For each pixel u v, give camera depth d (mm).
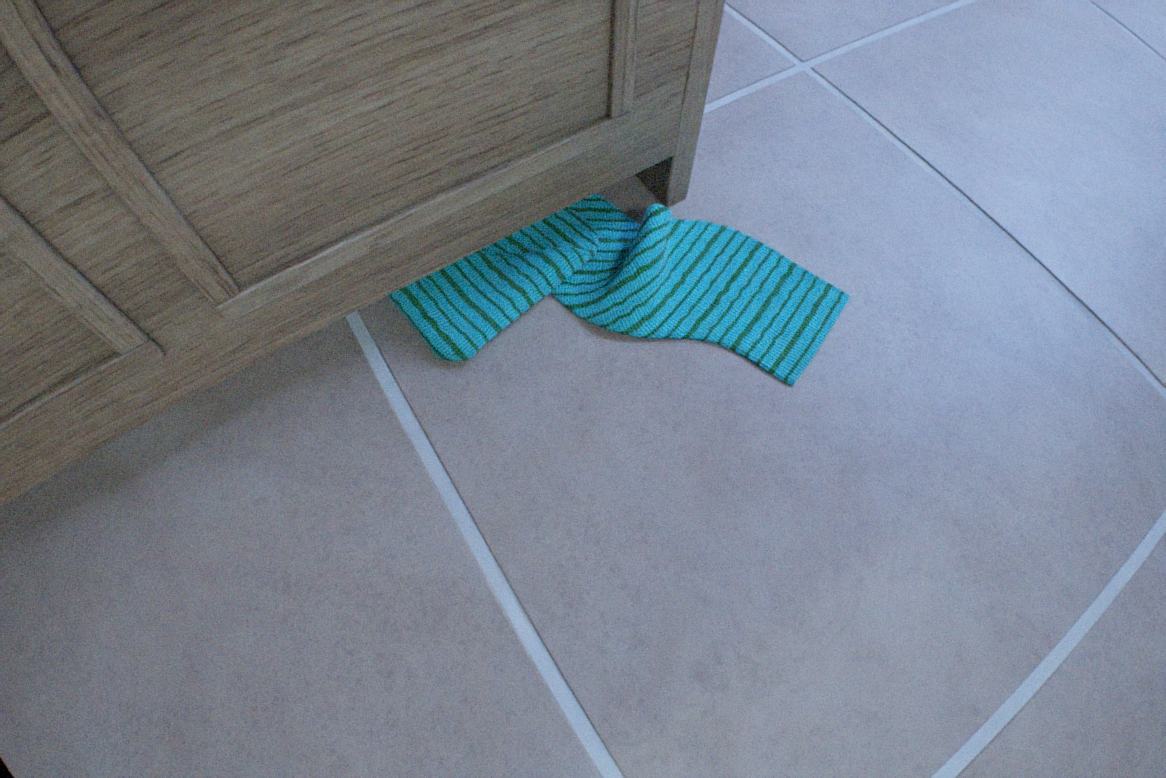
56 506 357
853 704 313
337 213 301
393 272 357
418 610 336
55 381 269
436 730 307
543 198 383
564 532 357
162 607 331
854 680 319
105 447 378
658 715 312
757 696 316
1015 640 327
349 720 308
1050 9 646
